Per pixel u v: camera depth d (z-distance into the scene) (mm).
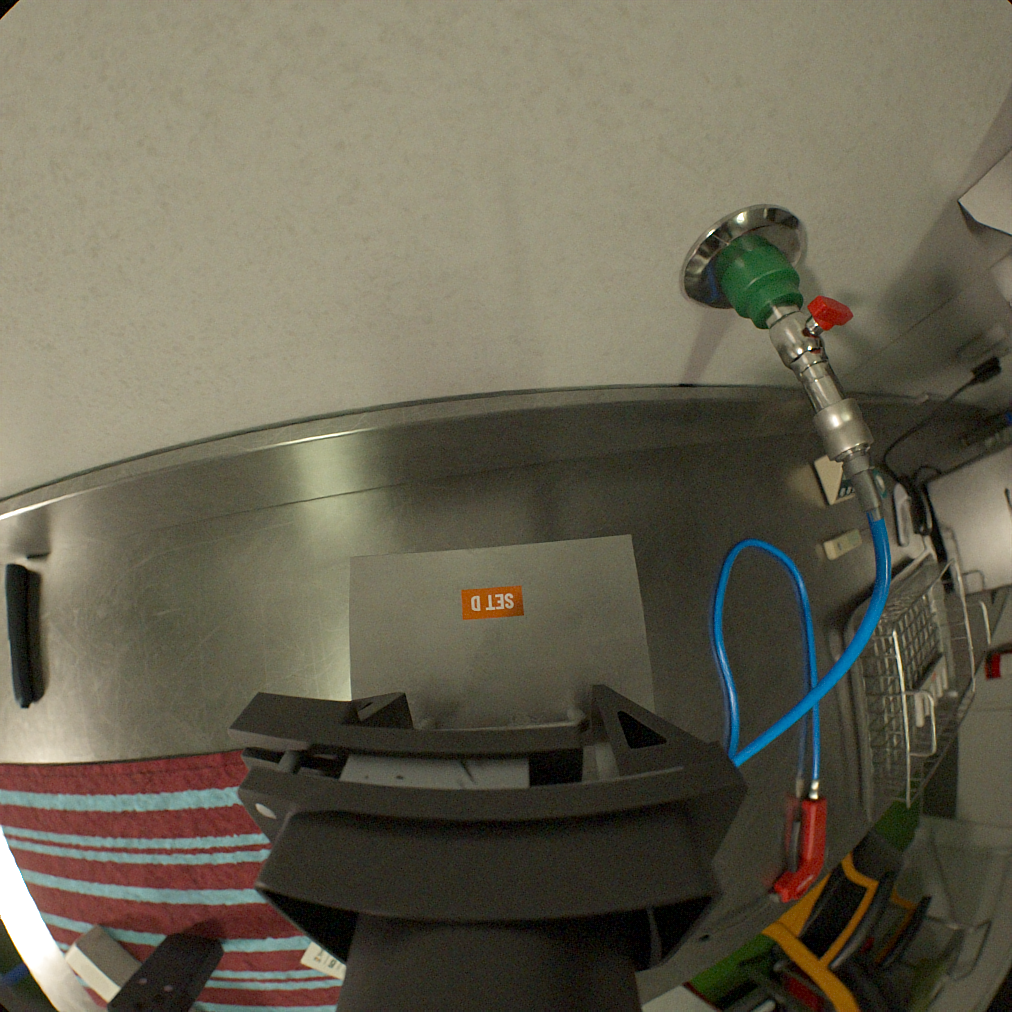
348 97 70
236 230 99
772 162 108
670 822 54
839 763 335
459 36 59
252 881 189
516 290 176
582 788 62
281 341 162
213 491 238
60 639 203
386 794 61
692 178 120
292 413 221
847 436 134
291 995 147
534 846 53
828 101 72
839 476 422
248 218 97
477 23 56
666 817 56
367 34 52
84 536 222
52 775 154
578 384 279
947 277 172
